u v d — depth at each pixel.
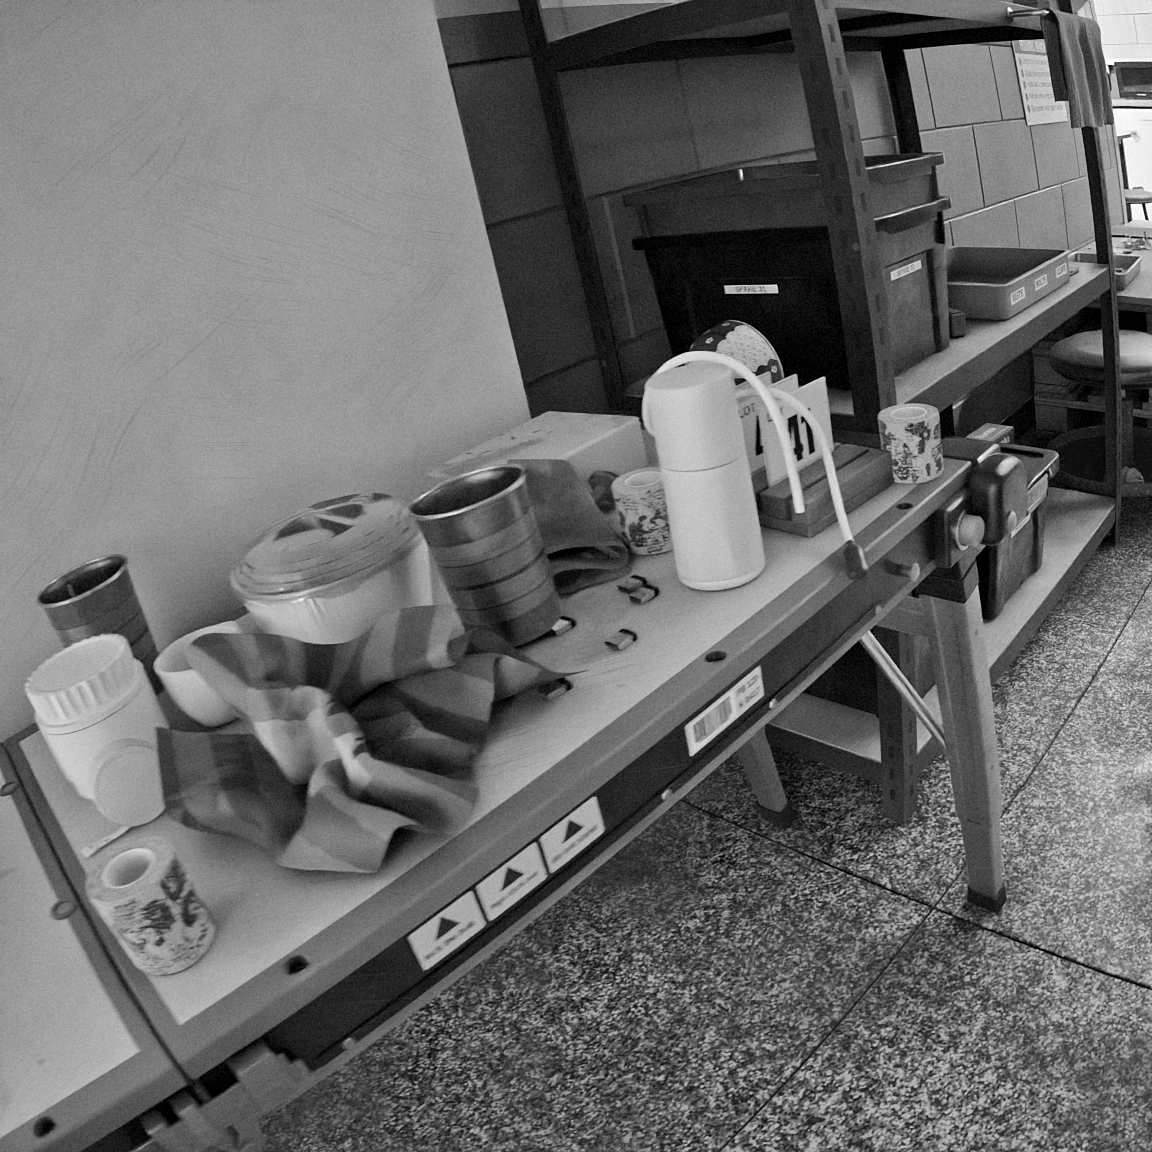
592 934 1.232
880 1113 0.878
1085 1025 0.890
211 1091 0.356
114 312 0.685
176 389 0.738
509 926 0.463
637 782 0.512
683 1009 1.083
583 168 1.250
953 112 1.948
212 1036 0.353
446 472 0.812
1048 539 1.714
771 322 1.167
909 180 1.072
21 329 0.632
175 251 0.709
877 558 0.641
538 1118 0.973
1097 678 1.454
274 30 0.713
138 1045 0.350
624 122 1.283
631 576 0.655
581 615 0.633
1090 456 2.027
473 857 0.437
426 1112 1.003
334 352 0.834
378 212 0.832
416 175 0.850
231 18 0.681
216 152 0.710
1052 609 1.674
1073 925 1.029
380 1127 0.988
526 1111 0.985
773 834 1.333
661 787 0.527
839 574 0.610
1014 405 2.399
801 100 1.550
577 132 1.230
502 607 0.592
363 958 0.401
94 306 0.671
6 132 0.577
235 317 0.760
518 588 0.591
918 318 1.158
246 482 0.800
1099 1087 0.808
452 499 0.631
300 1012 0.385
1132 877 1.062
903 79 1.713
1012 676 1.525
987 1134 0.808
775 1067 0.973
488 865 0.443
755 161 1.498
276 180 0.755
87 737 0.521
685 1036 1.044
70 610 0.598
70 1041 0.353
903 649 1.162
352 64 0.774
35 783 0.573
